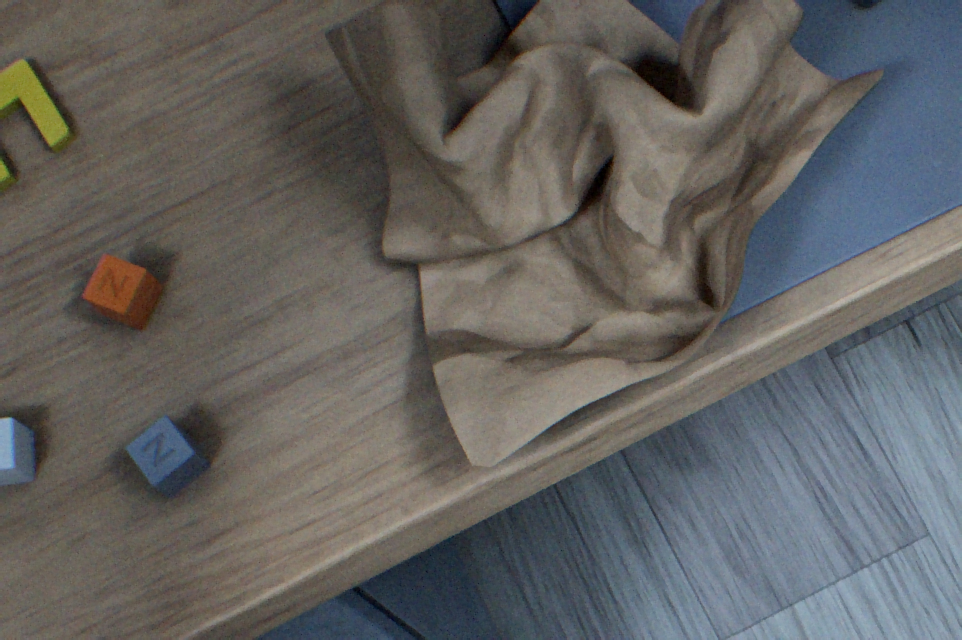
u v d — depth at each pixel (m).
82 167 0.766
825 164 0.758
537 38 0.749
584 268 0.751
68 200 0.764
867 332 1.690
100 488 0.740
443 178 0.706
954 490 1.663
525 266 0.746
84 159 0.767
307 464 0.741
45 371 0.750
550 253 0.748
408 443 0.742
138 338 0.752
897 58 0.767
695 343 0.707
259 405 0.746
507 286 0.745
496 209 0.710
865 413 1.676
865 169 0.758
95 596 0.732
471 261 0.752
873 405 1.678
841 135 0.761
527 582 1.652
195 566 0.734
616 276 0.749
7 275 0.758
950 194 0.755
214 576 0.733
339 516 0.737
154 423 0.724
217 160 0.766
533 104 0.711
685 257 0.729
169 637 0.729
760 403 1.679
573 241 0.751
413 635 1.134
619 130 0.686
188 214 0.761
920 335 1.689
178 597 0.732
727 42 0.693
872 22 0.770
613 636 1.642
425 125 0.687
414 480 0.739
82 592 0.733
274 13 0.778
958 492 1.662
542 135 0.718
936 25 0.769
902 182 0.757
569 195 0.724
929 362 1.684
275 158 0.765
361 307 0.753
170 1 0.780
